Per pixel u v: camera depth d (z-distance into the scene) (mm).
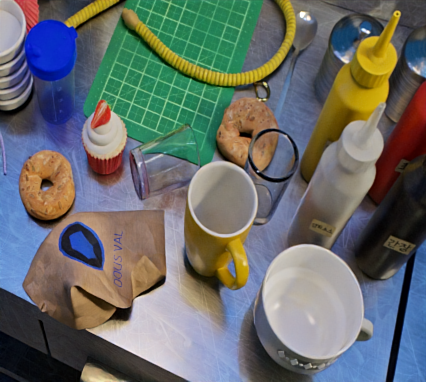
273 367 671
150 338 685
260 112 755
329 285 654
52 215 728
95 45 840
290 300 690
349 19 749
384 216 641
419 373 720
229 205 684
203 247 635
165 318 693
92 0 869
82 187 759
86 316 675
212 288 706
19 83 766
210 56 827
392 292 702
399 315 765
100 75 818
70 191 730
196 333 686
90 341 714
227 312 695
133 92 808
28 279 701
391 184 707
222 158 771
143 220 722
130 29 846
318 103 799
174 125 788
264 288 611
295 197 749
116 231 714
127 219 722
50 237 697
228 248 617
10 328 853
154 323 691
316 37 838
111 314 694
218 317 693
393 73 764
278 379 666
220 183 664
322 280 658
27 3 780
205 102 800
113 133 720
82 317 673
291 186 755
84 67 827
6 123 795
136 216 726
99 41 843
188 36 840
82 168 769
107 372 778
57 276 660
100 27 852
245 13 853
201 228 612
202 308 697
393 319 690
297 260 648
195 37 839
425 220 601
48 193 725
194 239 639
